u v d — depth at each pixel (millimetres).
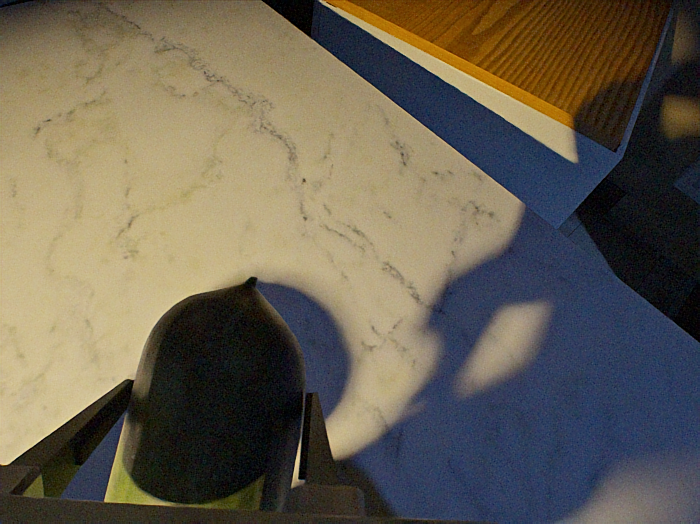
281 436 121
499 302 420
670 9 1113
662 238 1670
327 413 335
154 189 424
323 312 382
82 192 408
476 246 454
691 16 1276
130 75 510
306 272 402
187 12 603
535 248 467
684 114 1415
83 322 341
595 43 873
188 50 555
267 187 450
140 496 108
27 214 385
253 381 116
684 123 1428
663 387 399
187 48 557
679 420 383
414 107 864
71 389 313
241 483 112
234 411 112
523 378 380
